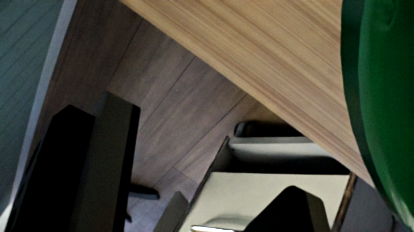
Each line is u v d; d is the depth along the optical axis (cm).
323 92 19.3
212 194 131.7
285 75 19.6
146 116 174.6
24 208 6.4
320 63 18.4
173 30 20.5
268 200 120.8
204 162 178.9
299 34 17.9
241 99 147.0
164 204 216.2
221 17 18.9
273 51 19.0
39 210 6.5
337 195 111.6
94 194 6.8
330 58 18.0
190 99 157.3
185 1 19.1
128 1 20.5
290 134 148.3
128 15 142.6
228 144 144.9
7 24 105.2
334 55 17.8
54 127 7.9
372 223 125.0
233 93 146.7
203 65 143.9
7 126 167.4
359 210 117.1
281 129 148.5
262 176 128.1
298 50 18.4
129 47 152.5
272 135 152.2
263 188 124.7
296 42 18.2
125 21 145.0
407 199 5.1
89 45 160.5
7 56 119.9
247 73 20.4
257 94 21.1
